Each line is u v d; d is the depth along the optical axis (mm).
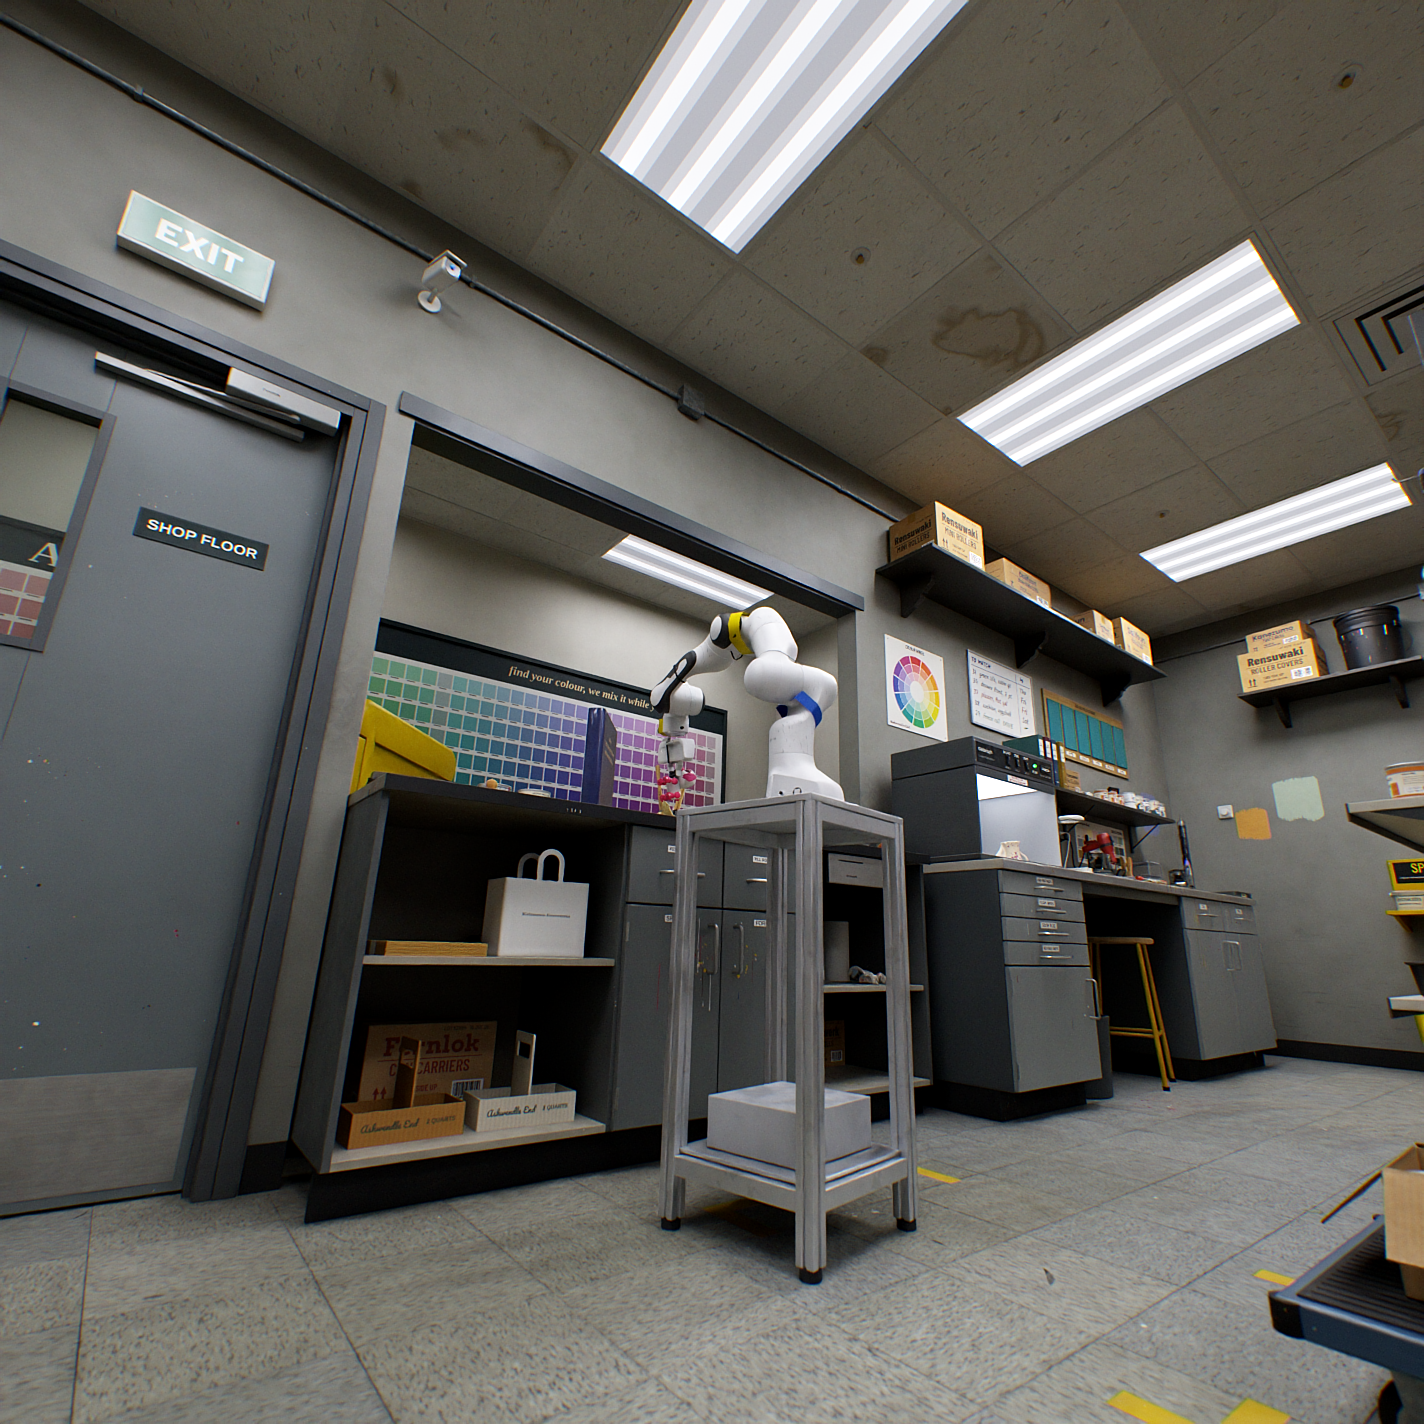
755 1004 2203
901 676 3568
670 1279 1279
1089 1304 1229
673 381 3014
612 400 2788
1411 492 3790
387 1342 1056
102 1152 1564
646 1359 1031
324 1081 1582
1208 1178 1953
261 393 1997
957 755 2995
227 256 1988
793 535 3288
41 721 1646
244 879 1820
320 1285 1222
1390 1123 2689
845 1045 2966
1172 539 4267
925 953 2768
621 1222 1534
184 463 1925
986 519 4123
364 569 2083
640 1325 1122
